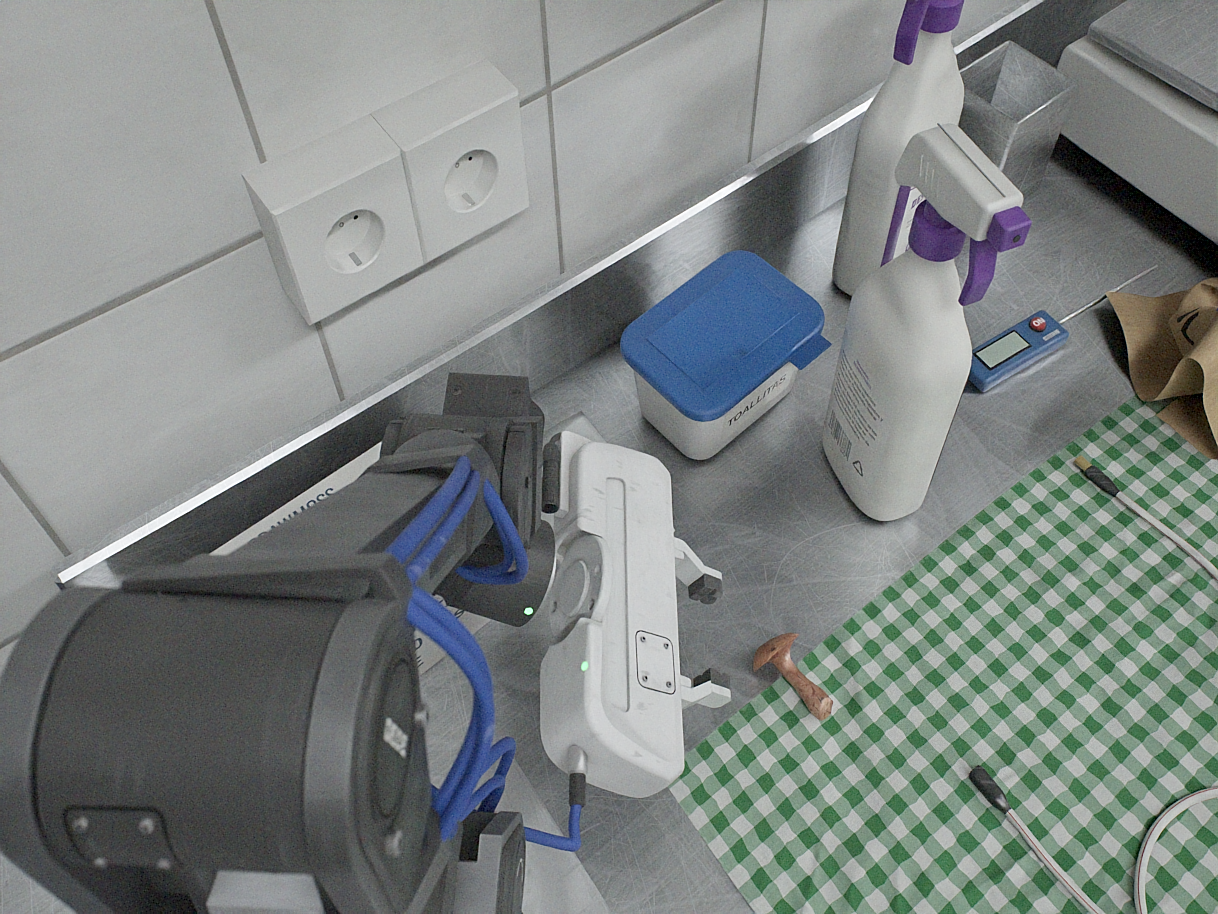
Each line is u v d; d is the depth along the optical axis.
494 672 0.729
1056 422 0.835
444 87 0.663
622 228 0.866
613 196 0.836
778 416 0.846
